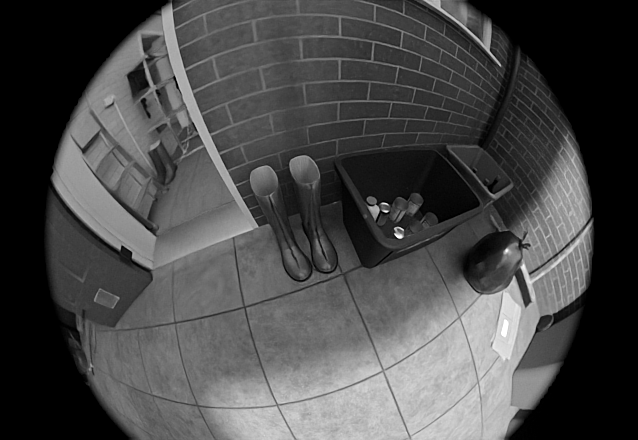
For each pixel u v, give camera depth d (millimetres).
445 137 686
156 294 642
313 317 621
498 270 413
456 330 531
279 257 749
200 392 418
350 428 368
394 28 195
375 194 767
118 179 523
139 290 611
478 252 543
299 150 554
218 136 391
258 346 562
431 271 683
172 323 575
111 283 405
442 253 723
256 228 828
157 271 712
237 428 343
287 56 264
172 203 975
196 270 721
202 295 659
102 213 339
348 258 737
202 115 313
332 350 555
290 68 299
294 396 459
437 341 524
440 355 489
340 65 320
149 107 793
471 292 606
